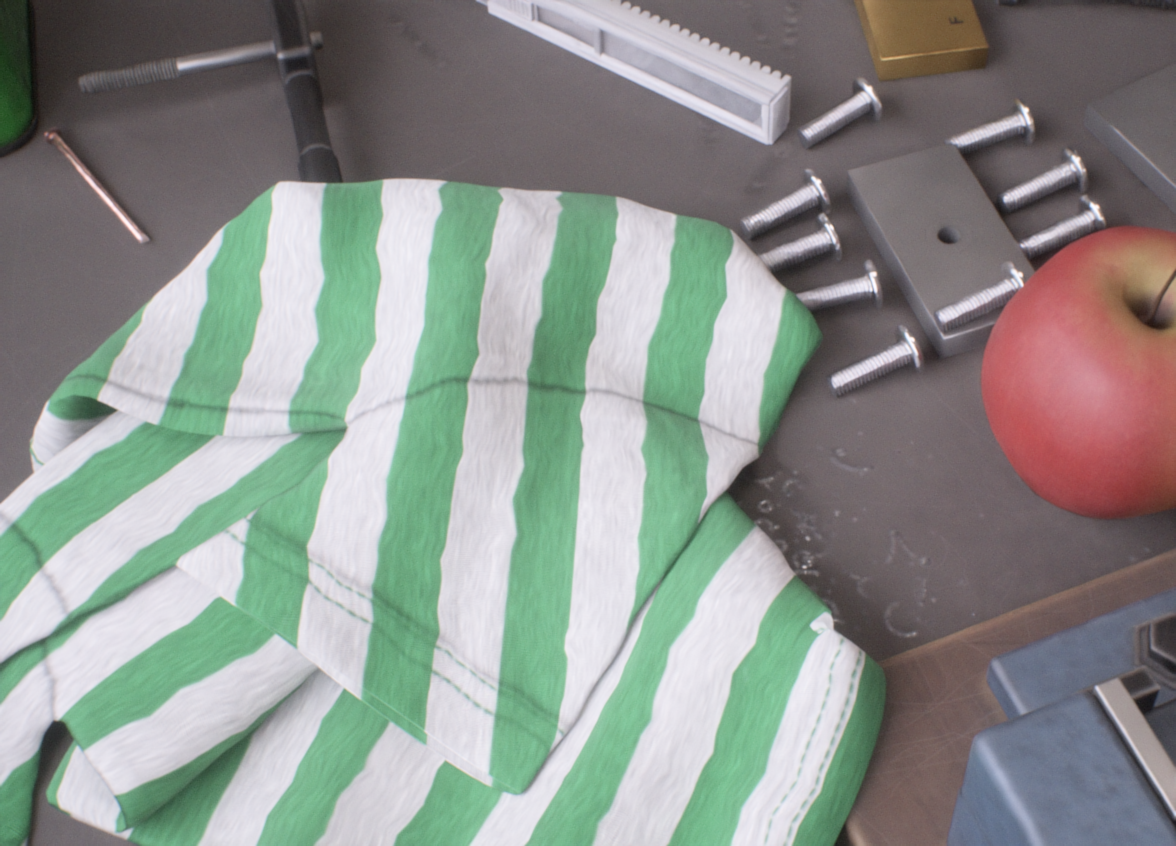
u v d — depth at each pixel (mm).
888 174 494
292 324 445
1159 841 324
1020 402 409
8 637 410
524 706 404
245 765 401
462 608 412
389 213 451
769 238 492
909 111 519
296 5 517
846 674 383
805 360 456
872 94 507
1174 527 437
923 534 437
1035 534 436
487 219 449
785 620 396
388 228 449
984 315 465
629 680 398
